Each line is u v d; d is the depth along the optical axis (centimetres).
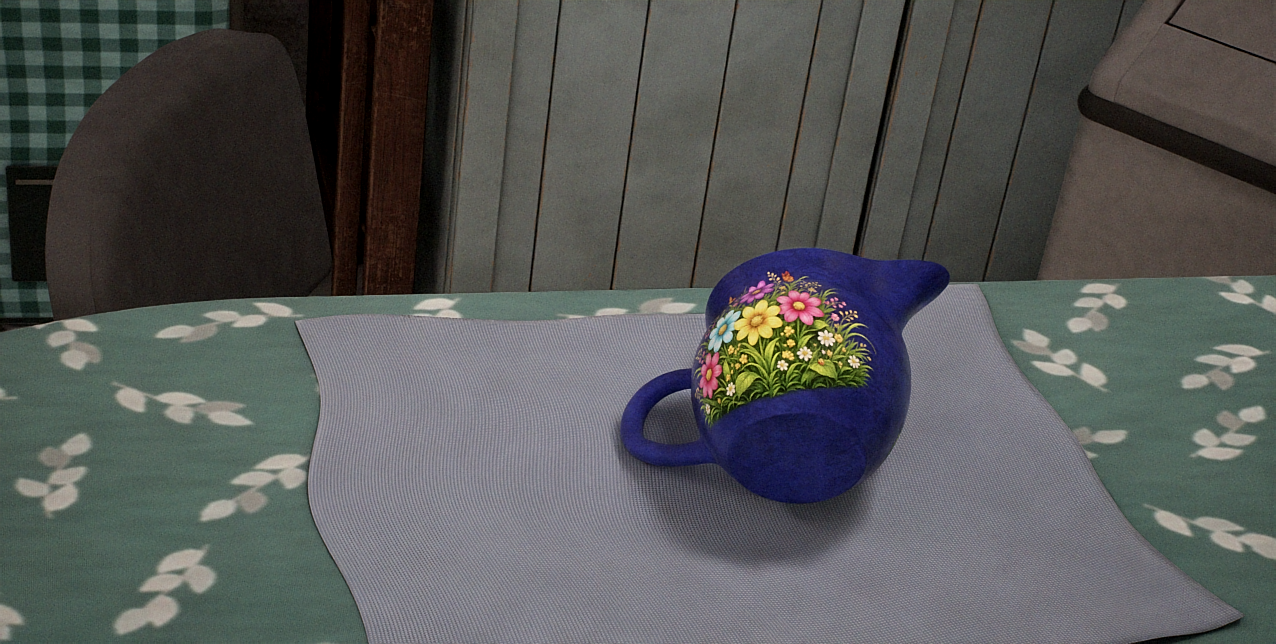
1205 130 210.2
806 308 100.0
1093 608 97.3
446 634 91.3
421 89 236.9
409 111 238.2
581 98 236.0
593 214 245.2
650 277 252.1
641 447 103.3
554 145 238.8
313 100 274.3
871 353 99.0
